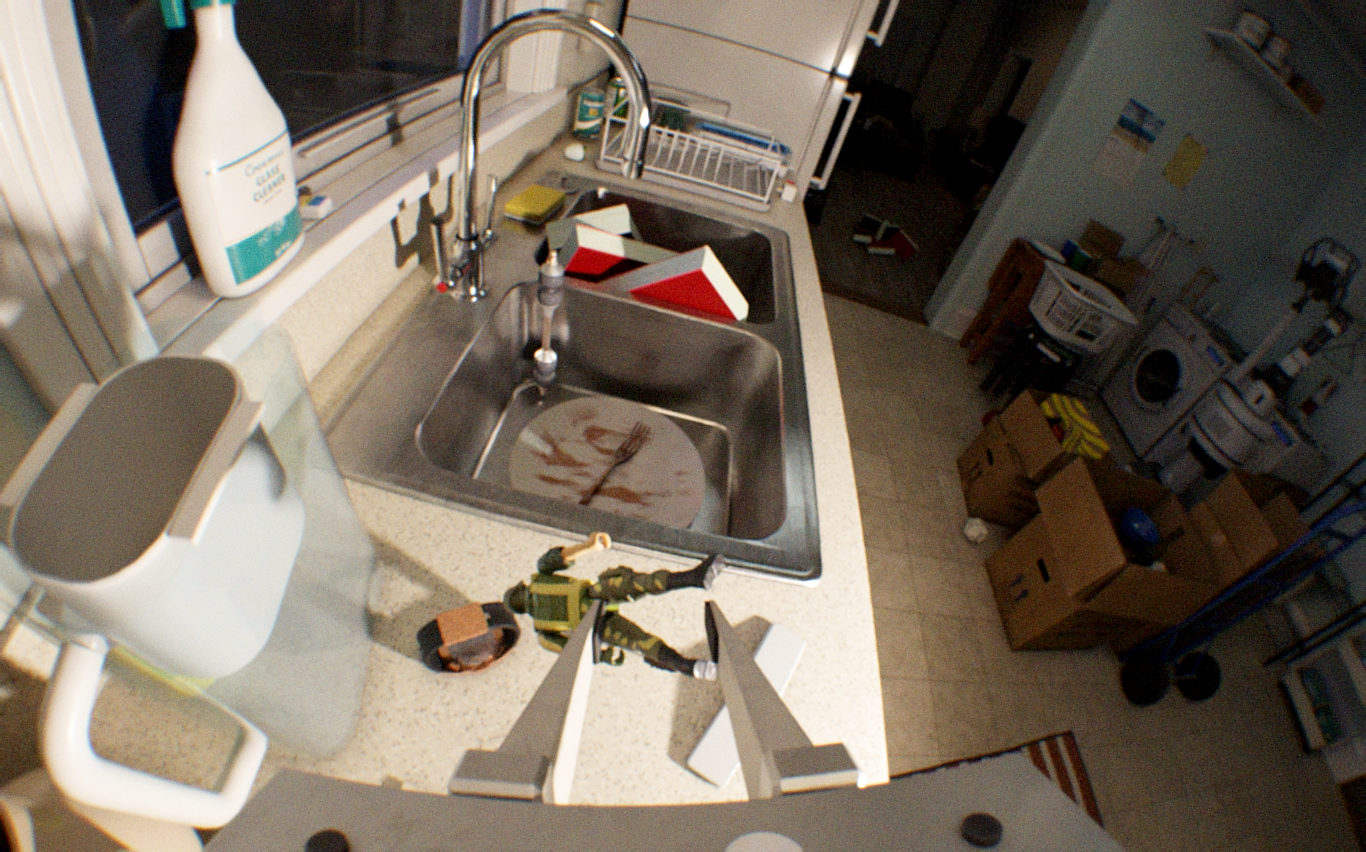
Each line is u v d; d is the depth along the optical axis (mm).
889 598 1563
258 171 304
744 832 62
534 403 772
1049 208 2391
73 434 137
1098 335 2083
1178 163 2072
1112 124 2024
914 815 63
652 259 795
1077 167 2212
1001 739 1282
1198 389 2296
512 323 702
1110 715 1400
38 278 159
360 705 295
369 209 472
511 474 646
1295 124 1733
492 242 647
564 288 705
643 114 472
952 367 2725
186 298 318
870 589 1571
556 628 197
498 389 702
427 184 568
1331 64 1450
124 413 169
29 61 113
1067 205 2362
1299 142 1788
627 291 733
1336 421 1810
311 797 56
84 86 181
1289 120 1731
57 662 98
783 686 380
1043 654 1533
